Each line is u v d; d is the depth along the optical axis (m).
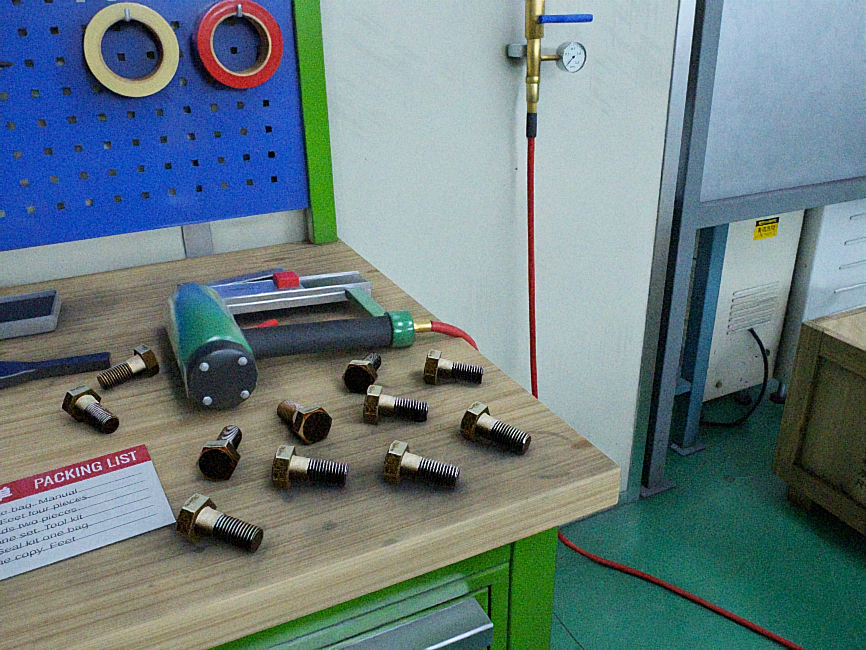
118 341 0.846
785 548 1.667
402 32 1.148
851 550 1.653
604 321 1.571
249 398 0.717
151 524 0.541
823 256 2.024
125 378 0.742
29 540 0.526
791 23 1.557
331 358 0.795
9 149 0.939
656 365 1.746
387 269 1.294
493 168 1.312
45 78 0.928
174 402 0.713
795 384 1.741
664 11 1.347
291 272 0.901
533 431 0.652
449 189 1.289
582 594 1.556
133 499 0.569
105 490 0.581
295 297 0.883
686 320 2.090
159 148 1.021
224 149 1.060
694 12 1.372
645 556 1.658
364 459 0.618
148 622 0.456
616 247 1.508
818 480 1.729
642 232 1.525
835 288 2.104
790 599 1.523
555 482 0.583
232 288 0.877
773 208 1.698
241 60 1.025
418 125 1.218
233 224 1.144
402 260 1.300
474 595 0.631
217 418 0.683
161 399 0.719
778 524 1.745
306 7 1.027
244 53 1.023
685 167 1.532
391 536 0.528
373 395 0.656
